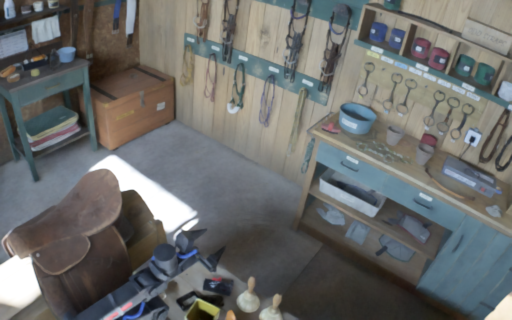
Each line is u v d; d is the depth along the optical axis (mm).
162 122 3501
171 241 2415
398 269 2306
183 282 1259
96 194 1260
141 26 3373
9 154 2785
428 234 2199
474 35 1630
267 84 2806
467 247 1840
